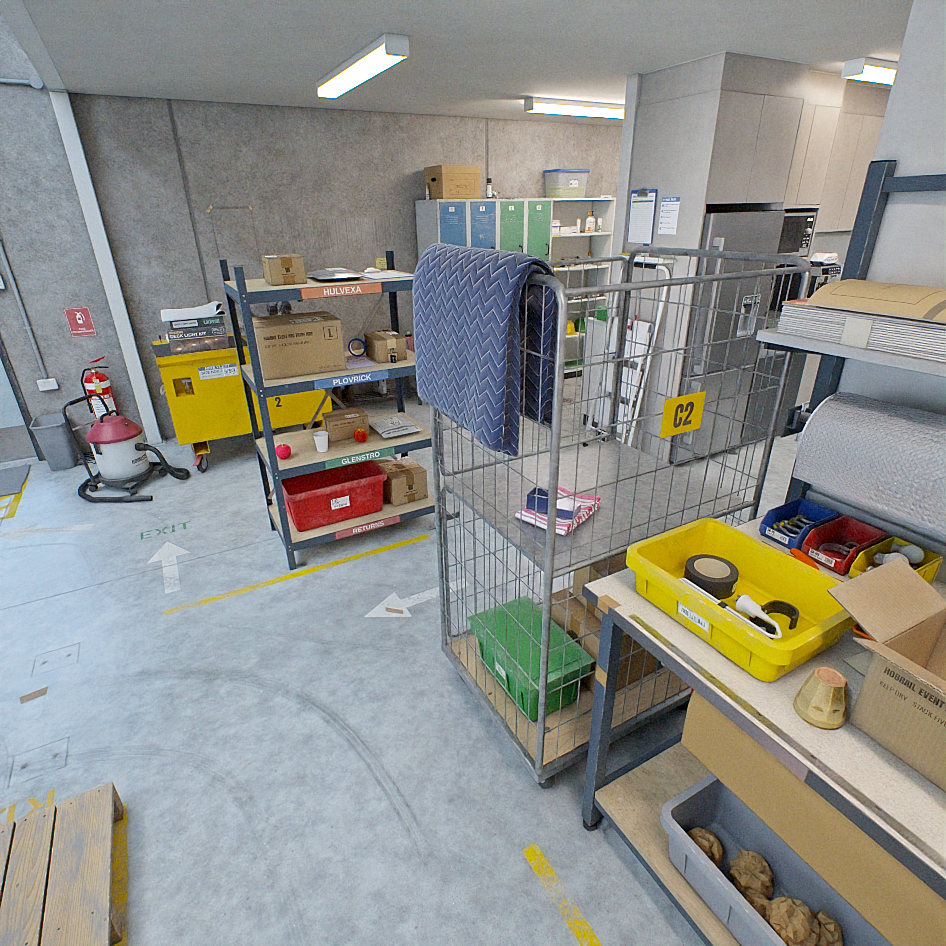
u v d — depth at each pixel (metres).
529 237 5.243
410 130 4.826
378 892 1.574
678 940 1.459
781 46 2.949
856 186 4.300
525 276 1.156
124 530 3.409
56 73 3.204
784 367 1.540
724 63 3.032
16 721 2.130
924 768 0.883
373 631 2.551
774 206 3.675
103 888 1.483
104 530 3.413
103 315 4.260
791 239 3.966
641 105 3.551
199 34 2.566
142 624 2.623
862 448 1.187
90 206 3.897
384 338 2.937
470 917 1.514
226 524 3.453
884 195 1.267
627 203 3.800
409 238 5.160
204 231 4.374
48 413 4.319
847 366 1.441
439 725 2.080
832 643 1.144
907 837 0.804
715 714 1.341
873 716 0.941
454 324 1.375
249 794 1.846
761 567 1.303
